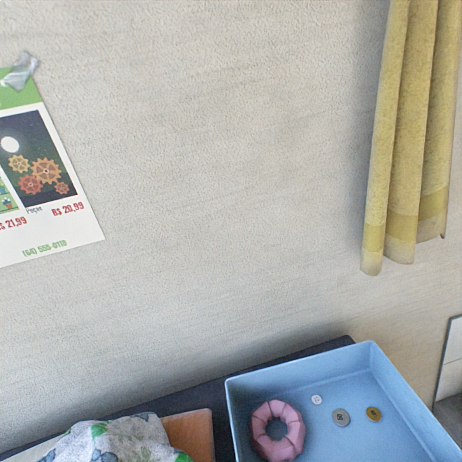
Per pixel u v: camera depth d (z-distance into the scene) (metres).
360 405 0.423
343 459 0.371
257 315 0.497
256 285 0.469
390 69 0.322
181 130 0.345
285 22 0.322
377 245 0.415
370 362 0.462
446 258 0.542
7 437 0.488
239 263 0.444
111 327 0.442
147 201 0.373
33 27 0.278
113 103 0.318
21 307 0.396
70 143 0.325
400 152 0.378
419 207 0.434
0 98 0.294
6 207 0.338
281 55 0.335
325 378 0.464
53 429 0.504
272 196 0.409
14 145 0.313
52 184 0.338
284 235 0.440
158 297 0.438
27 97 0.298
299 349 0.558
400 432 0.385
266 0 0.309
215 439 0.424
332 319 0.543
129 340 0.460
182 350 0.493
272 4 0.312
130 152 0.343
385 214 0.395
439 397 0.742
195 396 0.490
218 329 0.491
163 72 0.316
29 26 0.277
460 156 0.451
